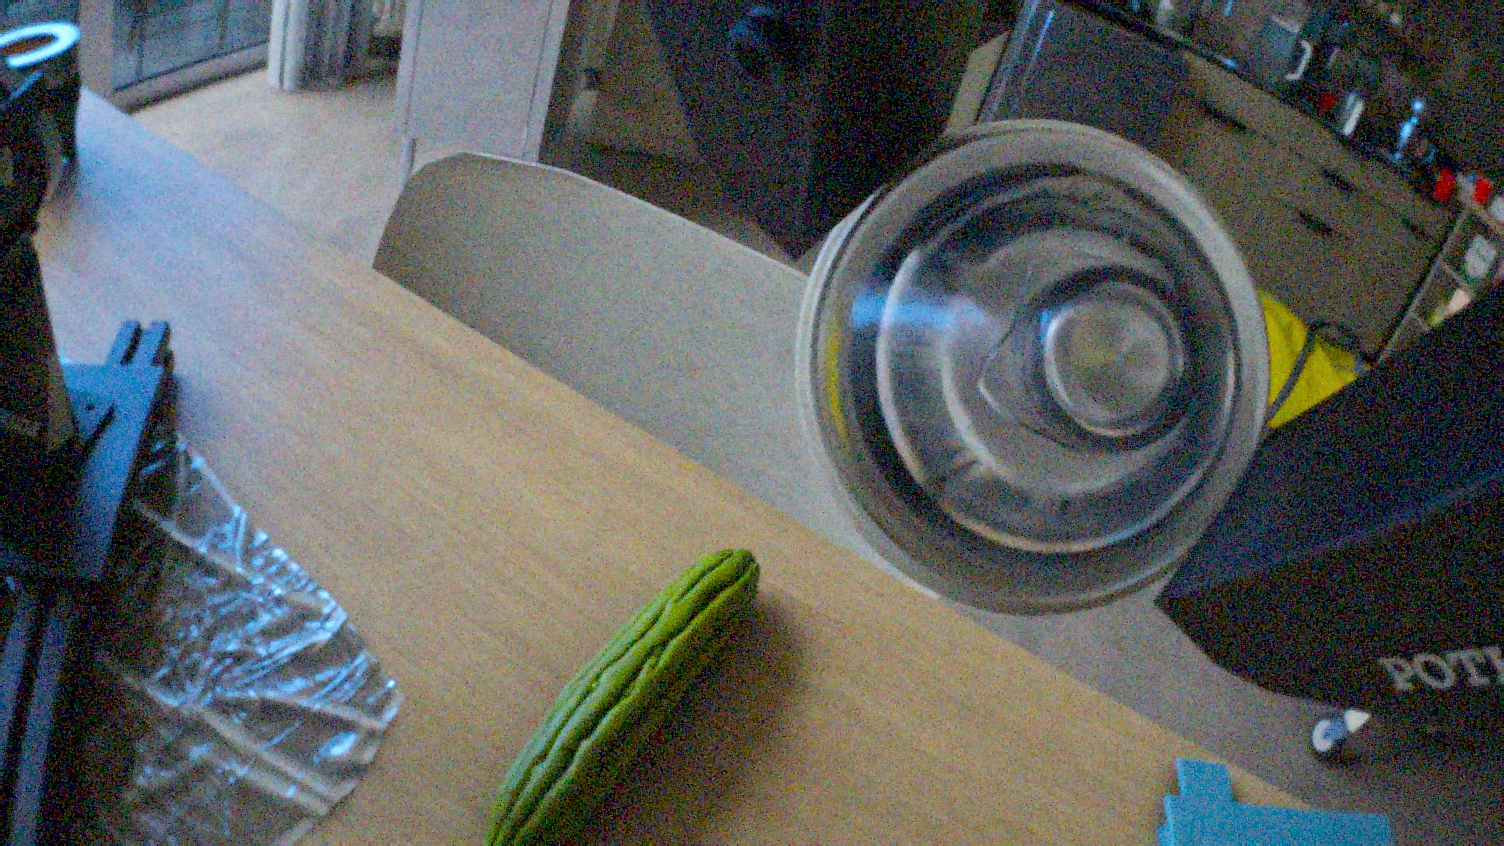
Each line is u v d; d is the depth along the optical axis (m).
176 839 0.239
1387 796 1.340
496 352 0.495
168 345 0.392
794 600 0.412
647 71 2.388
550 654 0.355
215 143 2.096
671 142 2.598
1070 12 2.203
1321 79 2.598
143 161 0.560
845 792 0.337
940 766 0.357
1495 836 1.272
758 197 0.087
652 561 0.409
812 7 0.056
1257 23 2.762
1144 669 1.495
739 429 0.576
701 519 0.438
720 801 0.322
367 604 0.346
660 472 0.456
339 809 0.274
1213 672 1.530
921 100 0.082
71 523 0.279
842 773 0.344
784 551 0.435
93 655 0.274
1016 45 2.287
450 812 0.288
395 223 0.587
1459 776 1.416
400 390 0.450
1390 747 1.457
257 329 0.454
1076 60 2.299
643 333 0.580
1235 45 2.833
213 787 0.261
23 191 0.234
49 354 0.270
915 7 0.065
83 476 0.298
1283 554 0.057
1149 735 0.395
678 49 0.076
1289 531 0.060
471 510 0.402
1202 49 2.452
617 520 0.423
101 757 0.250
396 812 0.281
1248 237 2.761
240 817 0.256
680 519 0.434
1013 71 2.329
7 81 0.224
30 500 0.274
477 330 0.613
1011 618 1.521
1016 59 2.305
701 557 0.419
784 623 0.400
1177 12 2.767
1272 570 0.059
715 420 0.581
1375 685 0.055
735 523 0.442
